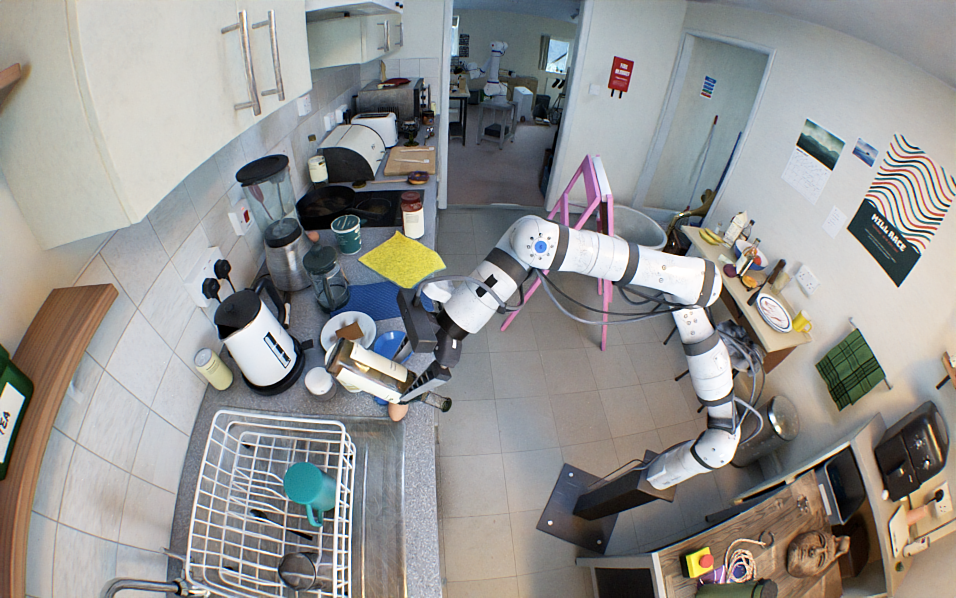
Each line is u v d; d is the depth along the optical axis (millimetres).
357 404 673
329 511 505
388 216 1188
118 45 106
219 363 609
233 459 535
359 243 1025
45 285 186
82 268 269
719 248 1563
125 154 168
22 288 137
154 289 471
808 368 1114
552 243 434
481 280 477
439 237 2634
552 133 5010
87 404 257
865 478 451
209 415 589
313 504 433
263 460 551
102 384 303
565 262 455
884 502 338
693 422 1582
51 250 196
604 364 1865
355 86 1908
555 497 1306
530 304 2176
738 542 561
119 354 358
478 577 1045
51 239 171
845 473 690
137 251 414
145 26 127
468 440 1507
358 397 686
